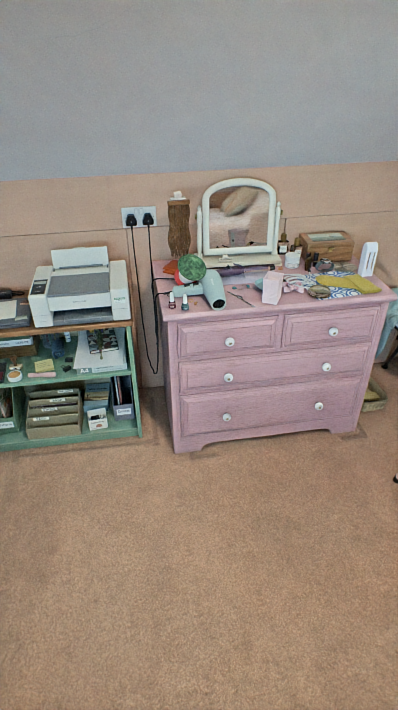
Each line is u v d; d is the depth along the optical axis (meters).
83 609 1.610
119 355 2.083
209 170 1.972
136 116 1.550
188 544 1.808
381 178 2.113
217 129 1.678
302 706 1.373
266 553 1.774
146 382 2.579
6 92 1.368
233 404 2.047
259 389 2.031
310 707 1.370
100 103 1.464
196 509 1.940
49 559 1.763
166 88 1.429
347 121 1.721
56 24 1.150
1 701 1.391
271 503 1.960
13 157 1.710
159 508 1.946
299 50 1.332
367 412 2.416
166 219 2.065
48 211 1.964
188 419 2.058
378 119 1.731
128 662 1.473
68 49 1.233
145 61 1.307
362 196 2.149
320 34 1.281
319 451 2.198
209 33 1.233
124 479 2.073
